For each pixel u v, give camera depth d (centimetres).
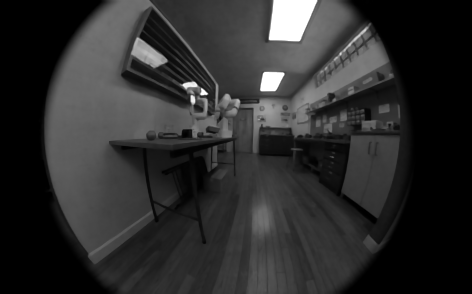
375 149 44.4
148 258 35.5
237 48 160.5
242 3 70.0
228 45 153.1
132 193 56.4
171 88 86.0
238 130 464.0
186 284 26.7
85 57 18.4
